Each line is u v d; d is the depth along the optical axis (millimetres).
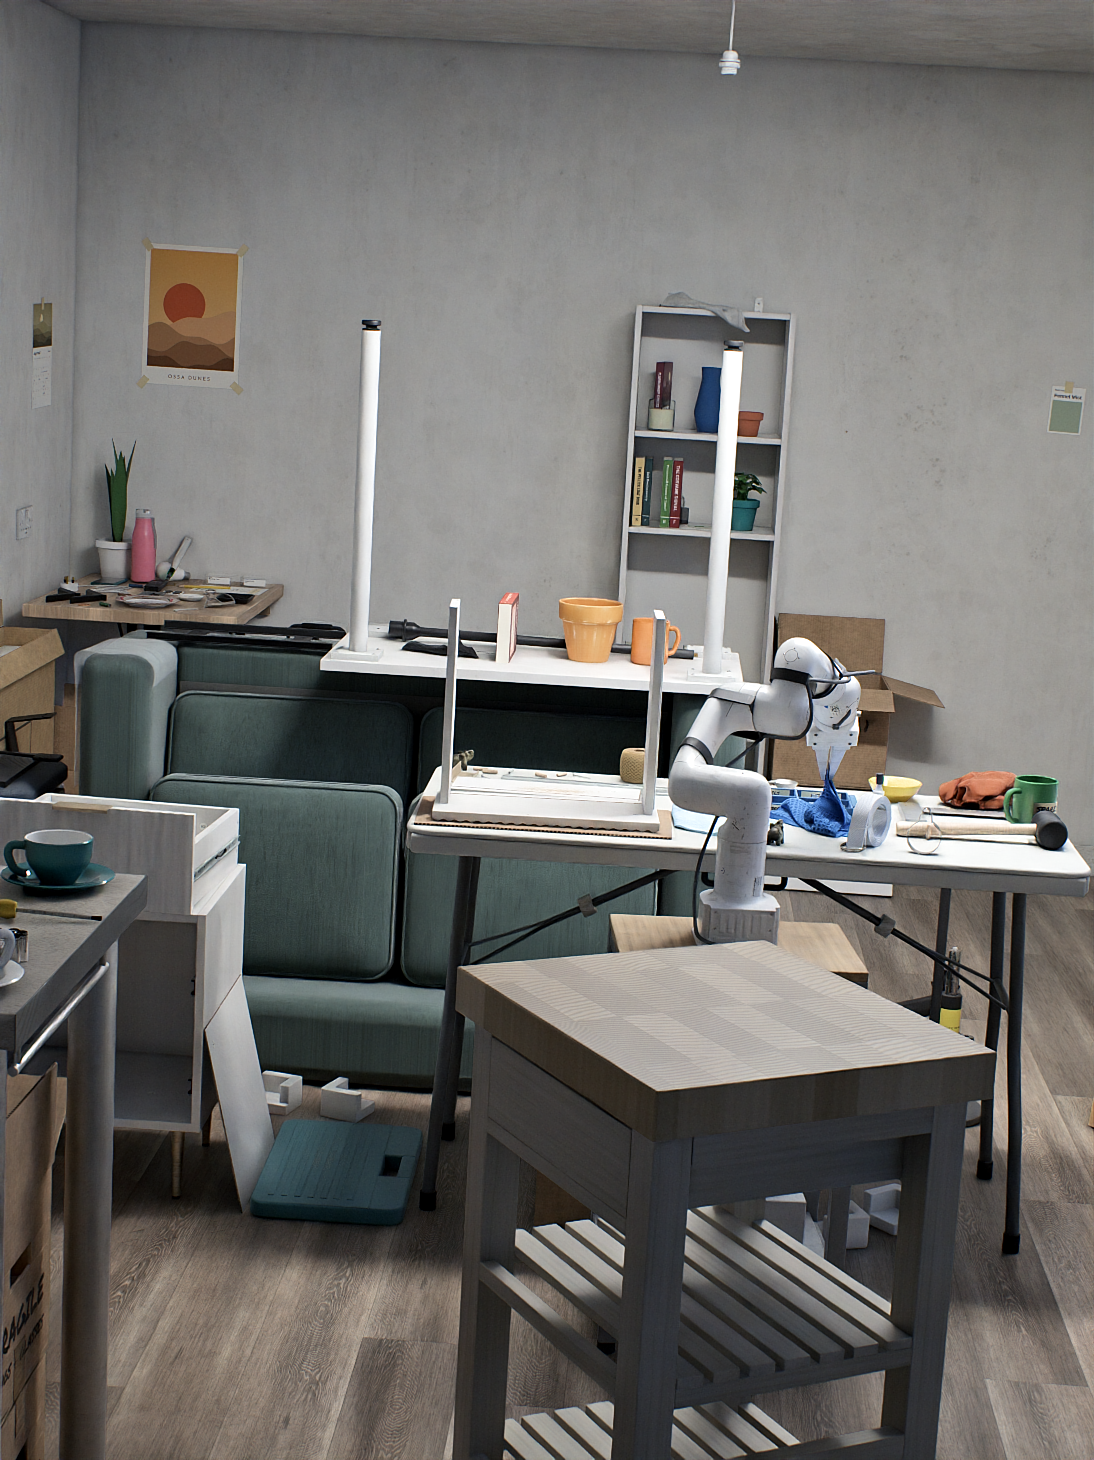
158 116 7176
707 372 7057
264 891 5127
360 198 7185
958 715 7358
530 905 5101
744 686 3976
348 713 5296
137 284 7266
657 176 7127
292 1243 4223
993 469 7223
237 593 6998
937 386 7189
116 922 2896
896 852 4209
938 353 7172
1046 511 7236
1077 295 7121
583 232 7167
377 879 5126
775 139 7090
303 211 7201
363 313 7244
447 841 4187
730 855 3826
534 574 7354
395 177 7169
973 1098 2500
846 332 7176
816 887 4463
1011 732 7358
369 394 5034
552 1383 3735
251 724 5297
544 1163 2565
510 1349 3847
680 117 7094
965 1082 2491
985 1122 4716
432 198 7174
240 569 7401
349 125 7150
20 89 6542
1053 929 6731
